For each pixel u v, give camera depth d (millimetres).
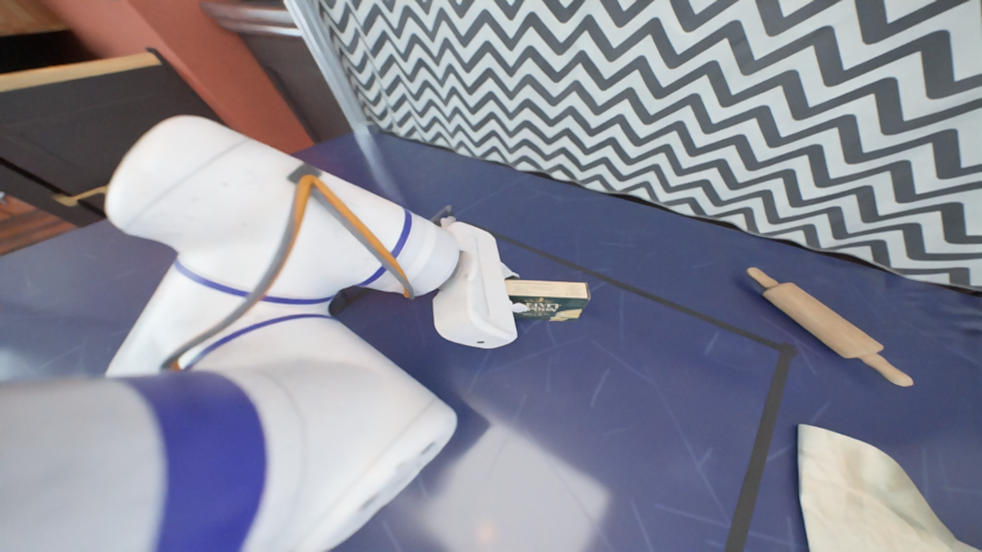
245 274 182
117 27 1060
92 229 613
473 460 318
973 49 290
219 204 156
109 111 1036
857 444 303
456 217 611
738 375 373
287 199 173
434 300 302
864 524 271
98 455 69
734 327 420
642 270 498
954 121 333
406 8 562
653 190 610
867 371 373
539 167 721
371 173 743
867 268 489
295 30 843
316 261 198
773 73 378
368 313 452
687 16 374
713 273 490
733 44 380
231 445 90
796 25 340
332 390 137
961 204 389
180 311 182
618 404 353
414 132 859
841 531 264
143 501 70
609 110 517
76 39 1460
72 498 62
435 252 247
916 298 446
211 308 183
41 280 516
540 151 679
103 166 1104
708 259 512
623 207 620
